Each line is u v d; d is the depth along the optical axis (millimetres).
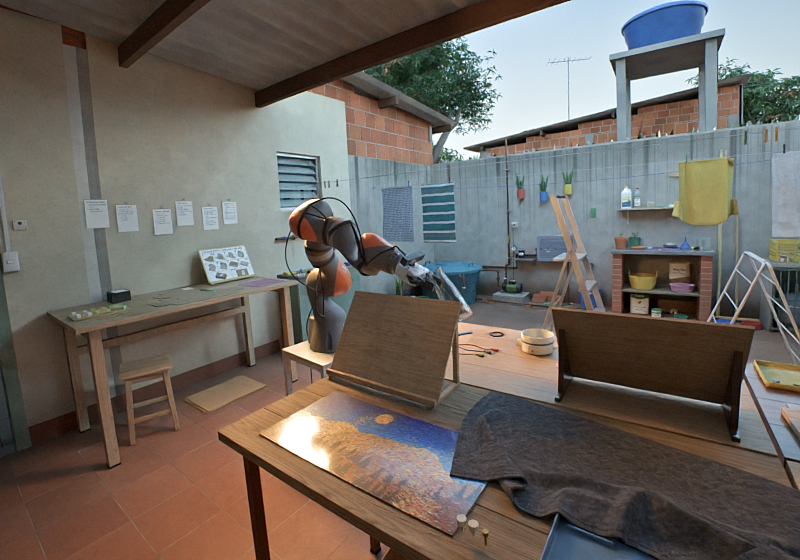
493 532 630
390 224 4865
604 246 4761
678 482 704
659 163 4306
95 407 2534
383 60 2622
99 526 1617
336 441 919
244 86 3444
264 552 1023
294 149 3939
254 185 3561
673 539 572
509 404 1050
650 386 1037
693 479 709
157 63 2827
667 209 4308
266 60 2916
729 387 871
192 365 3098
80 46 2453
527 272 5405
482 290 5858
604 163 4657
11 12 2141
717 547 545
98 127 2530
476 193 5748
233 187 3385
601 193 4717
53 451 2191
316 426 991
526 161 5243
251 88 3504
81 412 2387
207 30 2495
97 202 2534
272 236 3739
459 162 5861
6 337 2154
